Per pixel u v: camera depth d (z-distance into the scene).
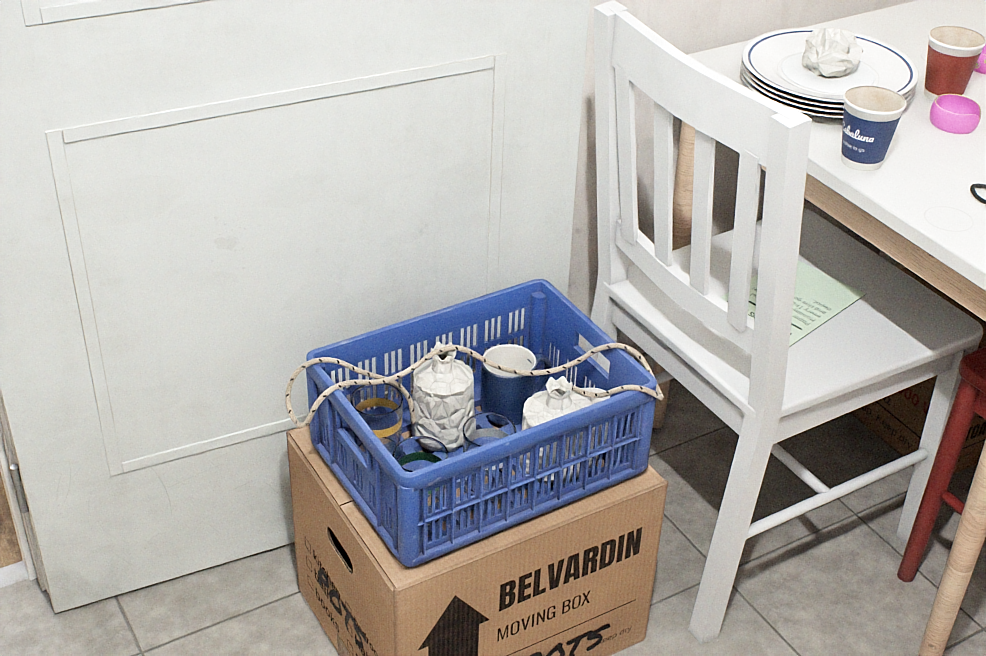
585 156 2.254
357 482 1.827
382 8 1.764
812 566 2.247
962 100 1.976
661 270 1.941
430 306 2.087
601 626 2.019
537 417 1.837
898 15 2.290
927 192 1.797
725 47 2.162
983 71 2.103
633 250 2.005
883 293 2.107
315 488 1.918
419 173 1.937
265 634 2.094
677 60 1.699
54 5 1.575
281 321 1.978
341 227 1.931
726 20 2.253
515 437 1.716
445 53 1.844
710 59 2.123
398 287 2.038
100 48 1.629
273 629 2.103
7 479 2.042
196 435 2.029
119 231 1.780
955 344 2.006
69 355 1.853
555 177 2.051
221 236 1.852
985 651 2.108
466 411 1.901
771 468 2.445
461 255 2.056
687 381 2.008
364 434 1.721
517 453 1.744
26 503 2.014
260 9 1.691
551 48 1.915
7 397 1.848
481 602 1.833
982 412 1.977
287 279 1.941
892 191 1.797
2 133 1.636
